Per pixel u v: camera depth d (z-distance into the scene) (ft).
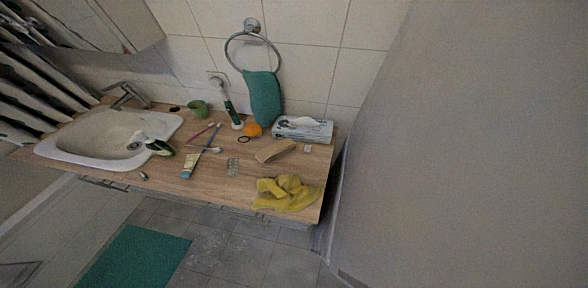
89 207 3.634
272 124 2.789
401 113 0.833
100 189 3.740
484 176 0.345
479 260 0.312
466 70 0.475
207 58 2.118
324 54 1.777
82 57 2.559
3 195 3.998
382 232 0.701
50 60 2.773
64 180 3.187
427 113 0.609
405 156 0.682
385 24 1.449
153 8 1.725
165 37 1.955
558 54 0.279
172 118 2.851
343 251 1.171
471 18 0.513
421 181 0.540
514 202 0.284
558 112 0.259
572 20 0.272
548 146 0.260
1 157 3.873
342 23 1.506
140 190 3.559
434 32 0.721
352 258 0.963
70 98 2.816
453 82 0.516
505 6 0.405
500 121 0.343
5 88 2.262
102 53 2.405
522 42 0.342
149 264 3.835
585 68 0.243
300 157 2.392
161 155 2.344
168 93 2.896
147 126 3.199
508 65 0.358
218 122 2.833
